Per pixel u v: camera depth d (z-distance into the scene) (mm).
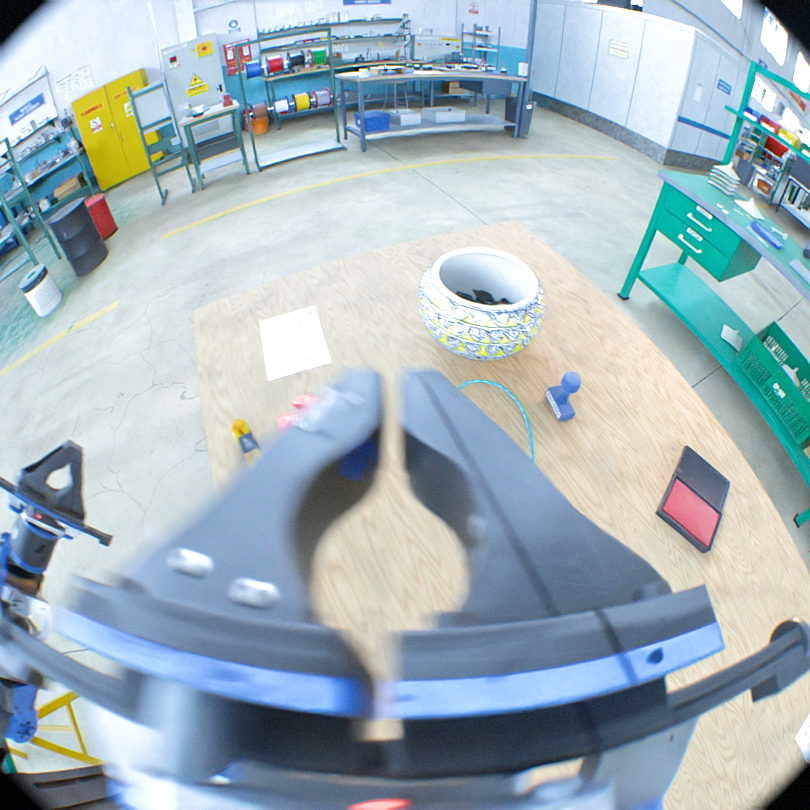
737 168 4447
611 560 50
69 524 272
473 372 590
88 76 2500
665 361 607
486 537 56
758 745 202
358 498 85
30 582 238
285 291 713
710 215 1210
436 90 5141
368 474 84
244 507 61
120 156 3550
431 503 84
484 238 817
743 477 465
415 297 692
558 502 60
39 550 241
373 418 79
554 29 4008
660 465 489
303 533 68
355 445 75
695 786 201
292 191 2856
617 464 494
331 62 2714
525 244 807
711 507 432
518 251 788
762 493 444
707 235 1279
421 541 445
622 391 567
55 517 258
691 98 3042
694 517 424
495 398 562
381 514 465
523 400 559
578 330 646
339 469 75
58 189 3226
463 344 522
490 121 3705
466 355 546
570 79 4529
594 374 587
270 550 54
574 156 3599
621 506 458
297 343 629
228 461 506
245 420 545
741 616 339
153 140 3661
